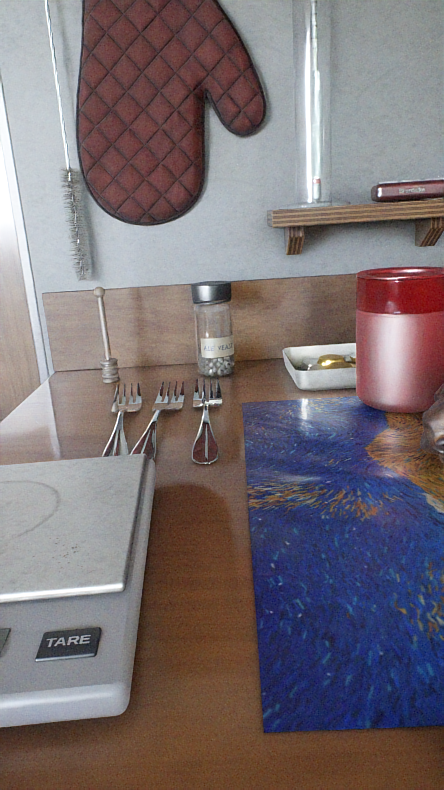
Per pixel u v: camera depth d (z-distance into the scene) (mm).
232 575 300
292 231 639
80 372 724
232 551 321
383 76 641
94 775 197
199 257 702
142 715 219
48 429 531
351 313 710
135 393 622
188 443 477
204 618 270
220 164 670
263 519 351
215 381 648
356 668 233
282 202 682
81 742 210
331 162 669
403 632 251
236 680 233
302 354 681
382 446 443
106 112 631
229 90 622
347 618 262
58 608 254
